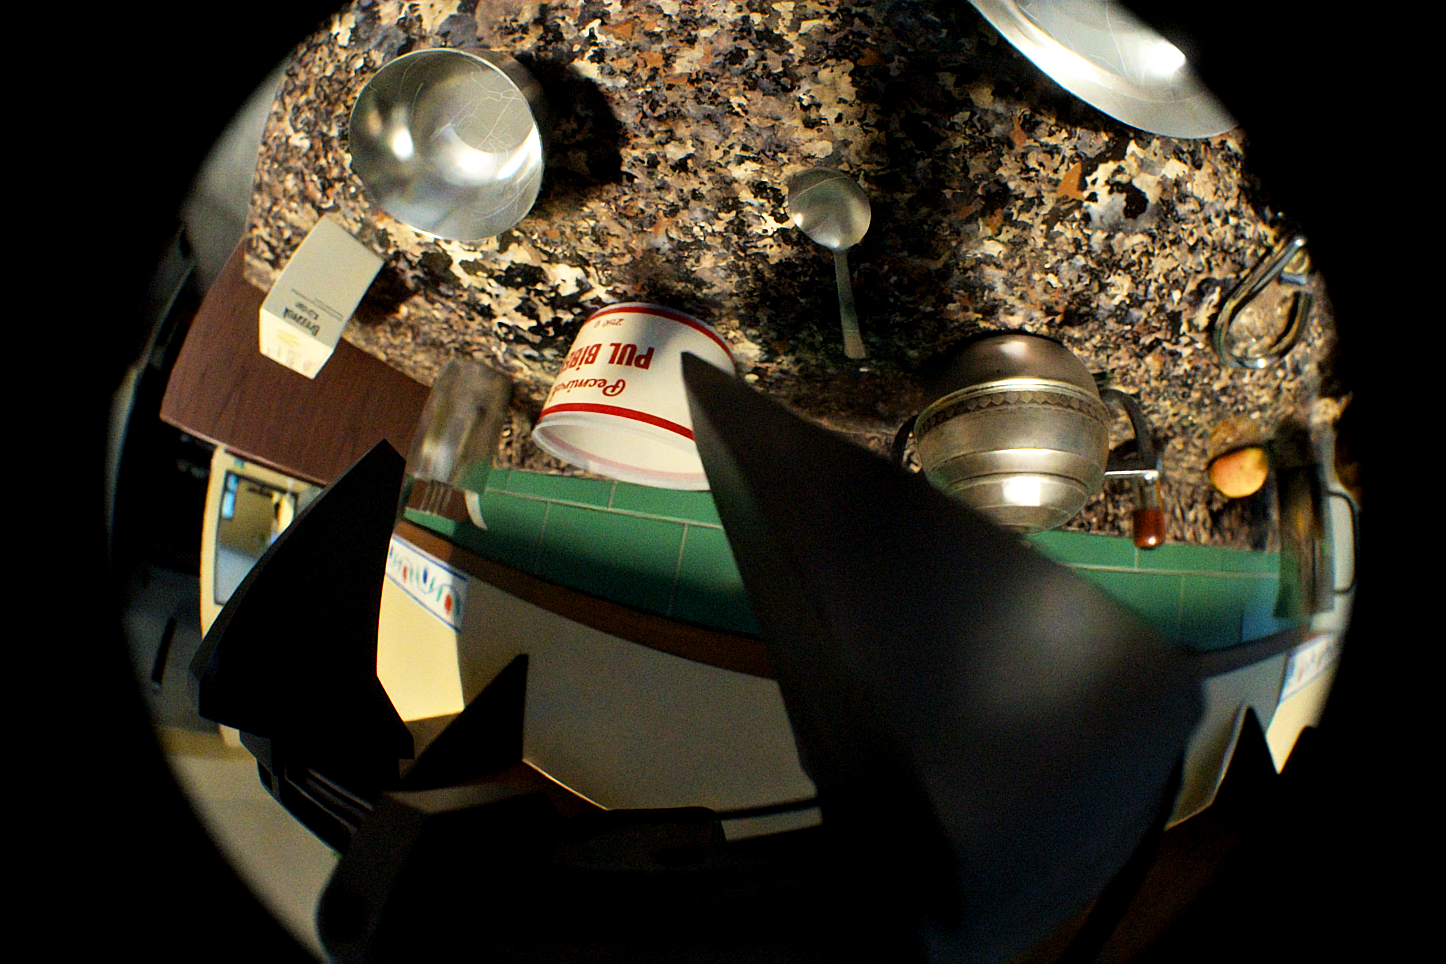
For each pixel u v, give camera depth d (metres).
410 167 0.059
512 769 0.309
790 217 0.118
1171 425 0.132
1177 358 0.085
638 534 0.380
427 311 0.192
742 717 0.303
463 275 0.158
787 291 0.164
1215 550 0.159
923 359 0.190
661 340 0.182
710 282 0.166
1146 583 0.203
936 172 0.078
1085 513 0.230
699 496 0.371
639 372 0.174
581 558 0.394
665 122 0.078
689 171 0.100
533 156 0.079
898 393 0.236
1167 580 0.191
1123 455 0.184
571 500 0.419
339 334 0.115
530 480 0.449
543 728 0.356
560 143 0.083
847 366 0.219
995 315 0.136
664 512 0.378
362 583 0.052
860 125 0.070
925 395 0.182
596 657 0.360
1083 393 0.109
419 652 0.459
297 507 0.655
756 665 0.305
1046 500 0.127
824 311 0.173
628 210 0.122
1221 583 0.144
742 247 0.139
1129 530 0.207
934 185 0.084
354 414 0.269
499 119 0.062
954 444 0.153
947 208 0.091
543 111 0.053
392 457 0.065
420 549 0.511
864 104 0.061
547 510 0.429
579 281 0.171
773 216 0.119
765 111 0.071
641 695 0.335
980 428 0.138
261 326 0.068
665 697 0.328
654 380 0.176
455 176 0.077
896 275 0.135
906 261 0.125
